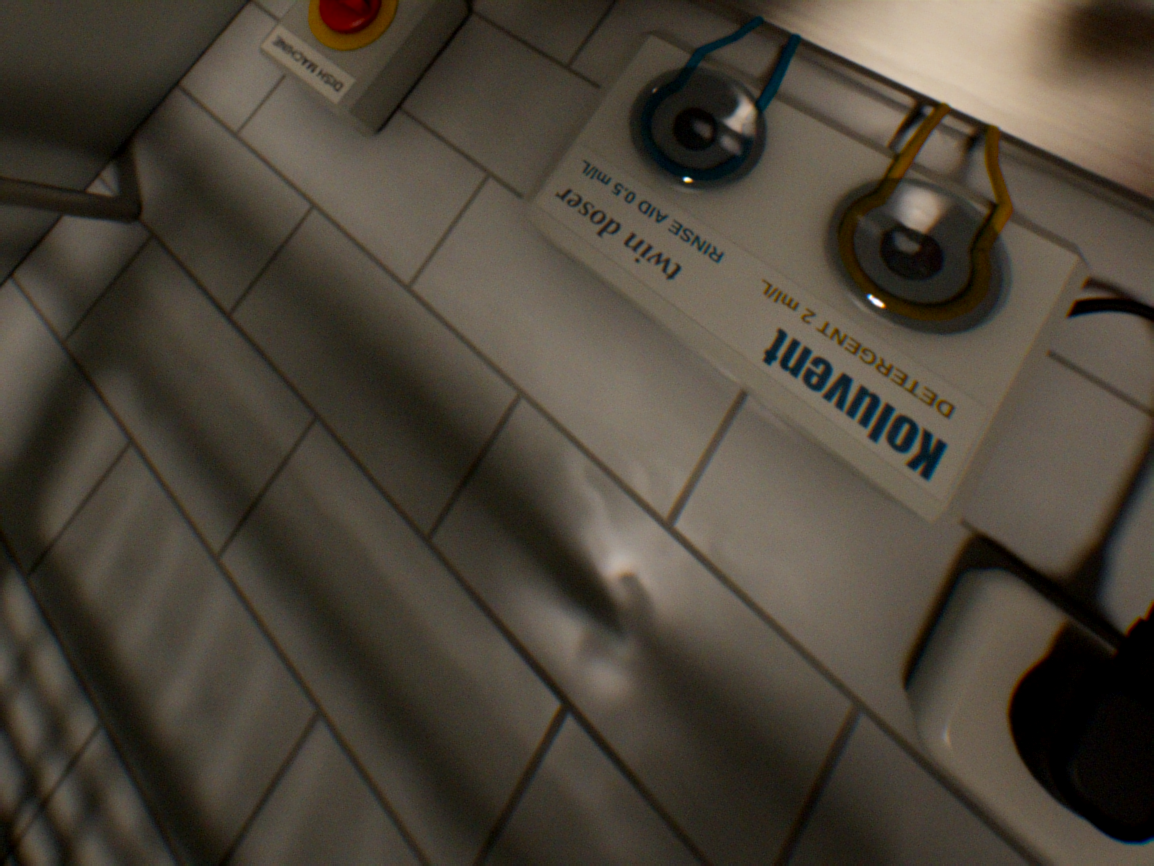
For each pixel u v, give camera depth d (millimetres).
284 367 495
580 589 400
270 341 506
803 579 377
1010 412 320
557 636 395
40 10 489
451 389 459
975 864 325
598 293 459
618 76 428
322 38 515
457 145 528
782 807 347
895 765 343
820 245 360
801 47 471
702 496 402
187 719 428
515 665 395
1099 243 402
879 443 323
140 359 528
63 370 541
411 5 507
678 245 377
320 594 434
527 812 371
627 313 449
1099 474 365
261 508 462
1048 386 383
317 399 480
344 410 472
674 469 410
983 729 313
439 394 460
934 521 313
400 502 441
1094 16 428
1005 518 367
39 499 506
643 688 377
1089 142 403
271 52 524
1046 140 408
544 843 364
